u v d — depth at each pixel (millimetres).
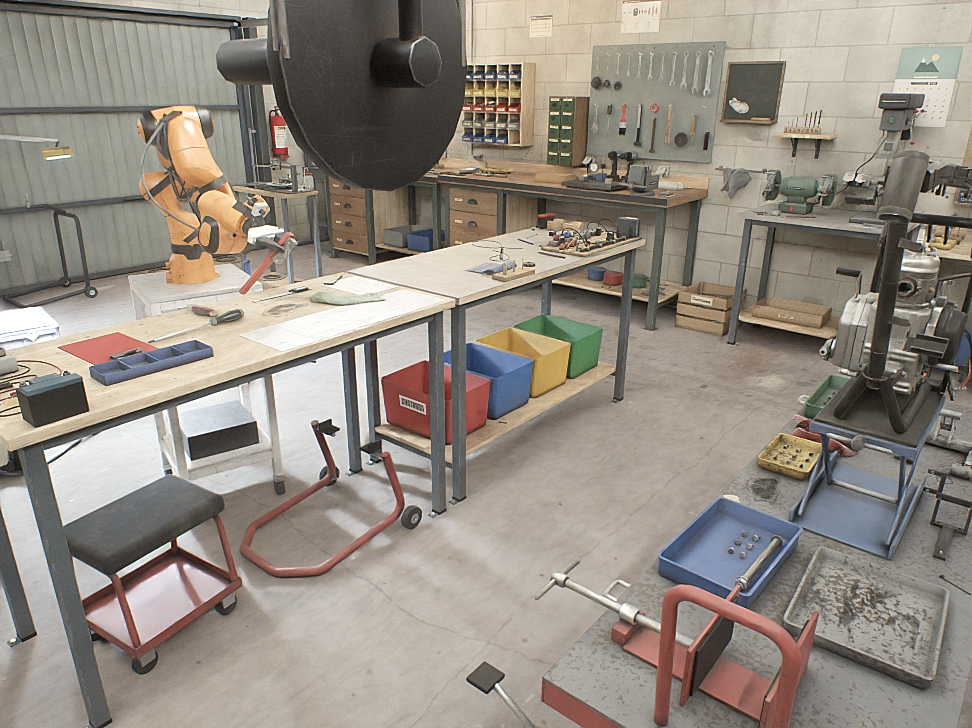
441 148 416
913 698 1235
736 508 1729
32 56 5326
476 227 5615
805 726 1178
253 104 6700
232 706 1880
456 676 1982
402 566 2437
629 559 2484
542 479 2991
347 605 2251
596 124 5335
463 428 2718
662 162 5120
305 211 7500
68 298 5491
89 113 5720
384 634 2133
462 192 5606
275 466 2801
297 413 3579
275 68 327
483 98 5895
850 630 1386
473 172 5773
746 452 3229
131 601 2116
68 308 5243
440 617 2203
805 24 4300
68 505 2776
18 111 5312
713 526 1714
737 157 4775
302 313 2279
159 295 2385
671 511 2770
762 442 3323
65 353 1920
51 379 1529
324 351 2097
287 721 1837
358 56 355
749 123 4665
